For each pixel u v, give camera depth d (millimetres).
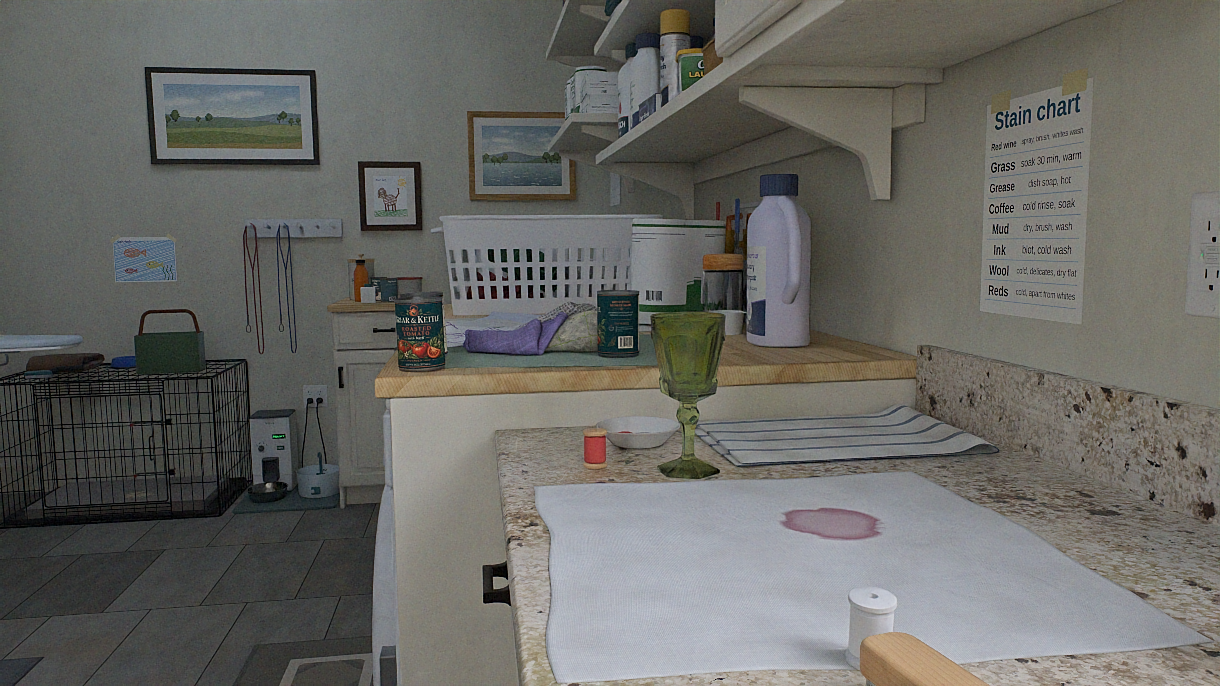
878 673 471
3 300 4156
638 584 658
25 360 4199
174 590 3018
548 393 1236
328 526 3688
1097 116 947
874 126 1363
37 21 4052
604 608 616
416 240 4423
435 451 1220
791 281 1405
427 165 4392
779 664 531
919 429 1150
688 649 552
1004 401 1092
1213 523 785
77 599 2949
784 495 885
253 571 3186
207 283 4290
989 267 1152
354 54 4282
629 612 608
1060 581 656
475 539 1242
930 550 724
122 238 4207
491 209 4465
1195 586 645
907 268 1373
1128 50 900
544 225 2202
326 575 3140
